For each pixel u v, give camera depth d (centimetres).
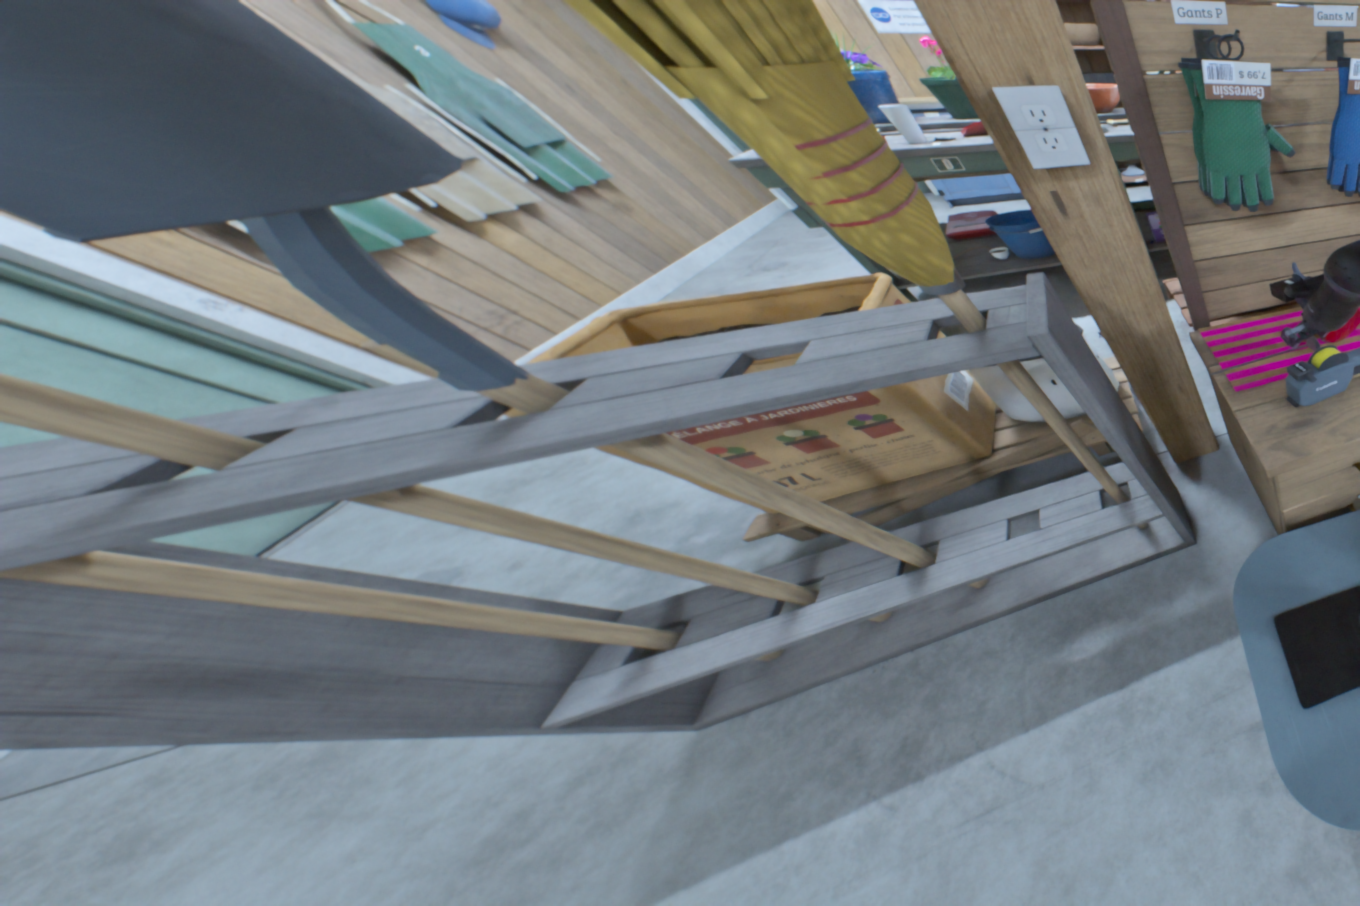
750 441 91.1
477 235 166.4
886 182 39.2
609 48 251.3
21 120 21.0
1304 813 72.9
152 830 71.2
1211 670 89.5
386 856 68.9
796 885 66.6
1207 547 111.5
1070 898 65.6
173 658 44.7
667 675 69.1
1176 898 65.6
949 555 85.4
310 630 51.6
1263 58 64.7
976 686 87.3
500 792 74.9
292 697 49.2
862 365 47.5
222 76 25.5
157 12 24.3
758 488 58.8
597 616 73.9
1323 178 83.4
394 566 107.3
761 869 67.9
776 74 30.0
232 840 70.3
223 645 47.0
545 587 103.2
